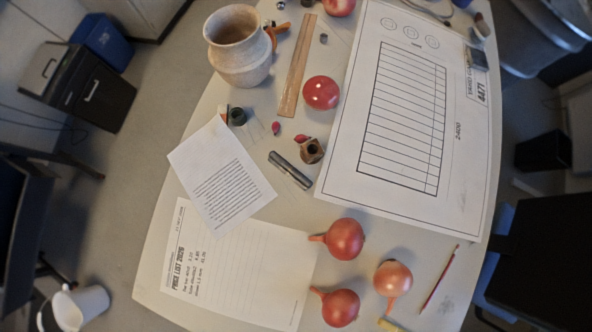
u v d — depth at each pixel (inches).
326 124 16.09
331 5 15.86
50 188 28.46
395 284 11.60
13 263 20.90
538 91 50.17
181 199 15.08
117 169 44.88
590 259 9.86
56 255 40.80
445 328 13.48
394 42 17.46
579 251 11.14
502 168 45.45
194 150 15.71
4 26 21.20
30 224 24.30
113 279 40.54
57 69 28.67
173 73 48.91
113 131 44.62
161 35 49.24
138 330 38.62
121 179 44.50
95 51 37.46
